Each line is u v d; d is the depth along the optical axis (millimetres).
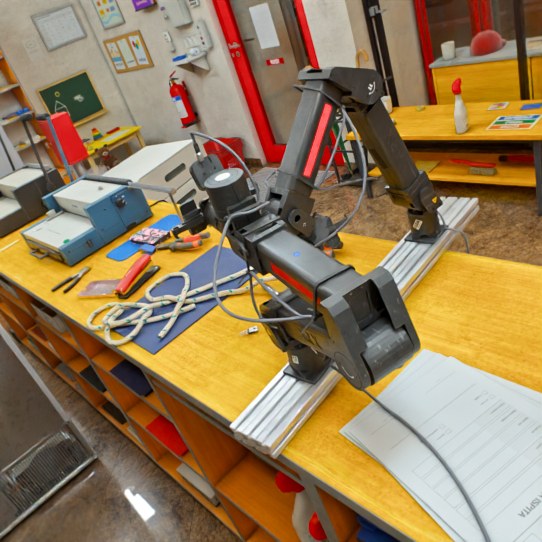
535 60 2924
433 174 3110
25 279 1734
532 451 660
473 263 1033
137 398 1876
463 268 1030
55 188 2329
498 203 2933
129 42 5157
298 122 870
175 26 4407
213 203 782
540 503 604
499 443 684
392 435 748
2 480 2141
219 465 1459
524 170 2800
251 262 765
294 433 807
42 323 2070
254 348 1028
